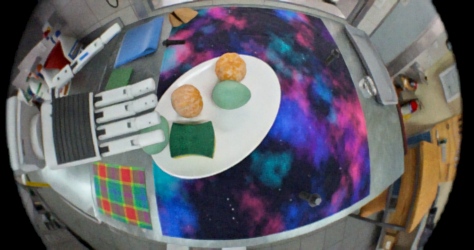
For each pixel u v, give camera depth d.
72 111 0.083
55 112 0.064
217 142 0.294
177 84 0.313
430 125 0.486
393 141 0.311
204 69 0.330
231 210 0.263
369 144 0.308
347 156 0.297
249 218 0.258
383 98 0.355
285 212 0.262
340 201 0.263
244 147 0.285
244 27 0.399
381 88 0.368
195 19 0.409
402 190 0.318
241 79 0.315
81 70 0.360
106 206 0.236
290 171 0.288
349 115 0.329
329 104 0.335
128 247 0.817
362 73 0.382
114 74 0.338
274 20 0.418
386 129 0.323
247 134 0.298
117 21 0.373
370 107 0.343
